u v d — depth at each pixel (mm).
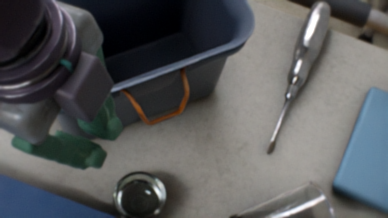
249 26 614
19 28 370
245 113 730
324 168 708
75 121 636
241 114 729
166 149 707
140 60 745
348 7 901
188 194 687
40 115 410
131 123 709
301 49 739
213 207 683
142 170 695
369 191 681
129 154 702
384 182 686
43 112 412
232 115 728
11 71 383
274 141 718
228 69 752
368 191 681
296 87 730
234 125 723
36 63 382
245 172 701
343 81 754
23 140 443
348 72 760
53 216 631
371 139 706
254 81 747
